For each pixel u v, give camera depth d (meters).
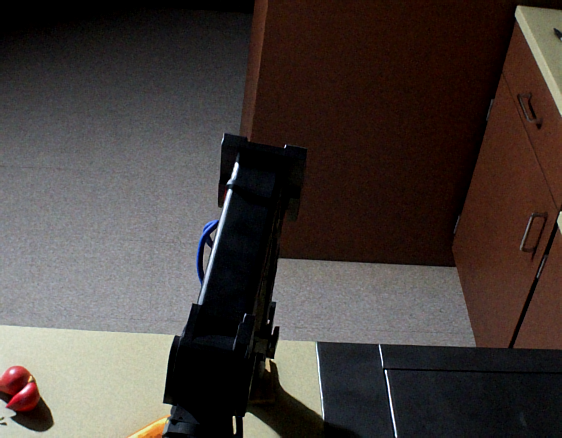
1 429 1.276
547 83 2.163
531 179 2.250
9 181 2.998
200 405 0.910
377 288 2.841
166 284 2.751
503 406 1.413
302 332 2.678
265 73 2.492
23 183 2.999
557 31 2.283
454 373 1.451
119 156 3.154
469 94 2.564
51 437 1.278
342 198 2.759
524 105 2.237
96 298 2.678
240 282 0.941
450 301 2.836
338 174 2.706
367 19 2.410
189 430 0.874
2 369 1.352
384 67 2.499
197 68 3.594
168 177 3.104
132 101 3.391
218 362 0.889
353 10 2.392
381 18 2.410
